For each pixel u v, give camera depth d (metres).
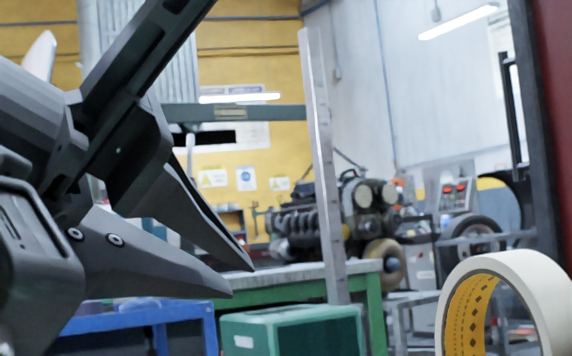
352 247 5.427
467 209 8.525
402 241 7.173
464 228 8.153
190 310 2.156
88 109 0.325
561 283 0.417
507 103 0.896
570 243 0.833
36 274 0.237
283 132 12.494
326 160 2.531
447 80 9.859
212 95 11.504
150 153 0.310
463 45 9.548
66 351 2.640
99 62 0.323
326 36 12.202
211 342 2.166
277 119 5.395
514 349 6.171
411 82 10.487
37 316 0.242
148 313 2.117
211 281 0.377
